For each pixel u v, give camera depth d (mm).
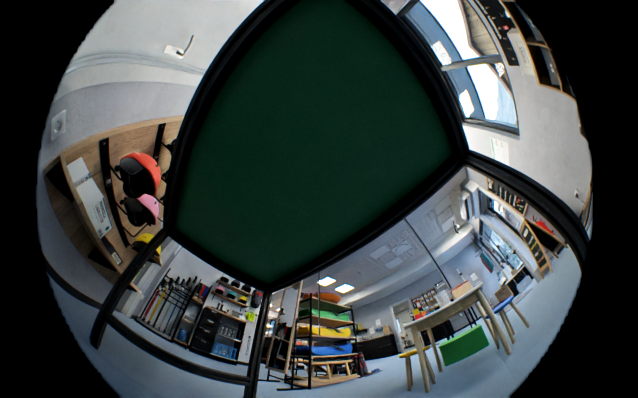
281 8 182
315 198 489
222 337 1699
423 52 207
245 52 252
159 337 788
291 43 252
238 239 606
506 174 189
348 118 358
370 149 401
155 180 402
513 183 167
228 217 538
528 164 597
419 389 277
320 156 415
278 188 470
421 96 307
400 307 6675
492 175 245
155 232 986
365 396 417
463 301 468
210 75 250
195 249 628
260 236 589
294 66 286
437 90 256
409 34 187
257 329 579
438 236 3829
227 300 2288
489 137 1112
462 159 350
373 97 324
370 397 383
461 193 2363
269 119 359
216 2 222
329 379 875
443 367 430
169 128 573
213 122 351
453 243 3559
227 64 242
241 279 729
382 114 347
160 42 198
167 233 543
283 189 472
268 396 428
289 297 1739
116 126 229
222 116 345
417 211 2766
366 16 196
